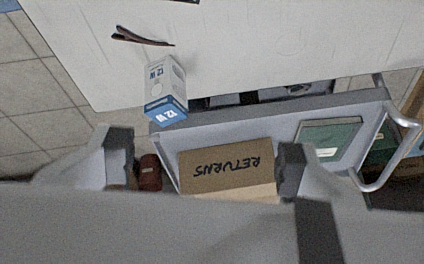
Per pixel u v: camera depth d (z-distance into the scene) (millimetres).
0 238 92
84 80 787
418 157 2794
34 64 1780
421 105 1059
